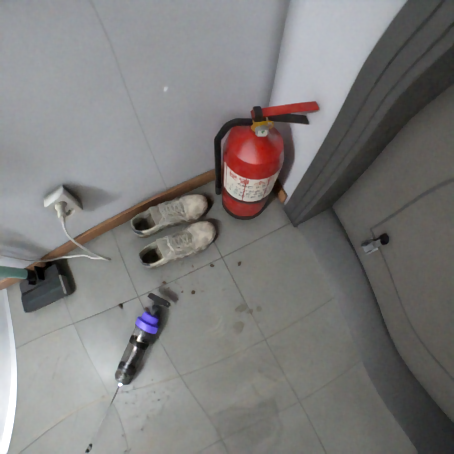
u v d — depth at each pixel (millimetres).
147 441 634
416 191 443
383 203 590
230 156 574
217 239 856
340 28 288
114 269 823
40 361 703
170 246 756
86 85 334
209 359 739
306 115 523
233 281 816
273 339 758
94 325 760
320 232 860
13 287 784
